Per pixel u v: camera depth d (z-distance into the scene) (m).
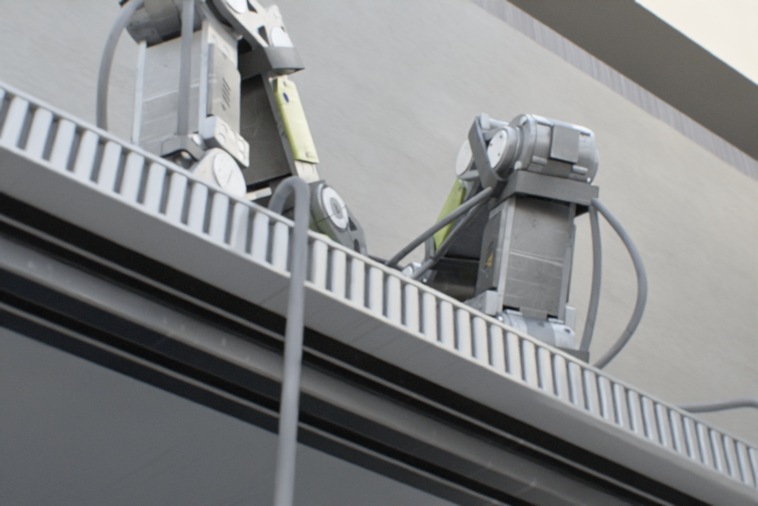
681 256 3.053
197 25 1.022
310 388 0.741
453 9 3.023
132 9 0.919
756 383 2.939
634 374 2.639
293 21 2.574
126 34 2.227
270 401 0.760
